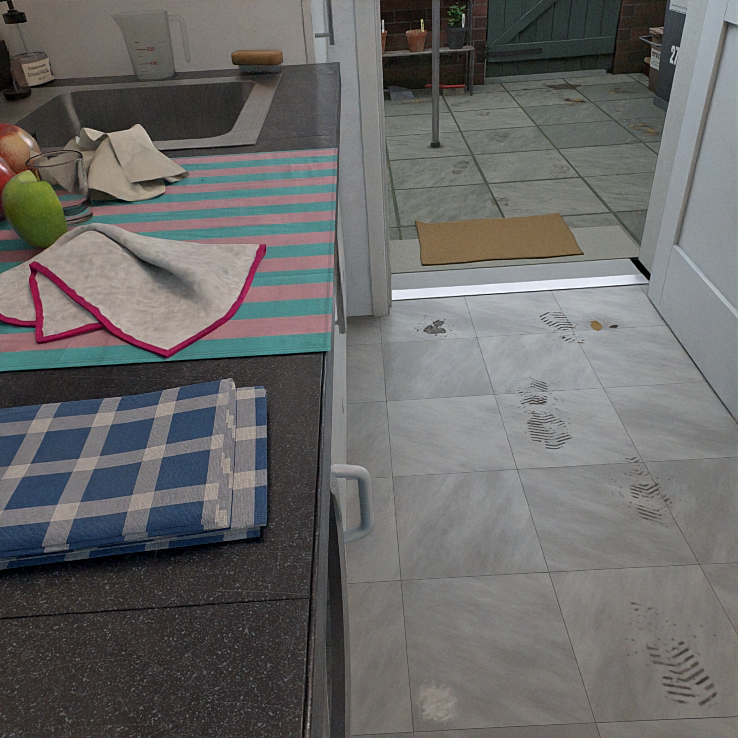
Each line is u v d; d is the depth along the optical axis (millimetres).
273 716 246
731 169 1725
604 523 1481
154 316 492
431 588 1366
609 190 3103
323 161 779
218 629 277
